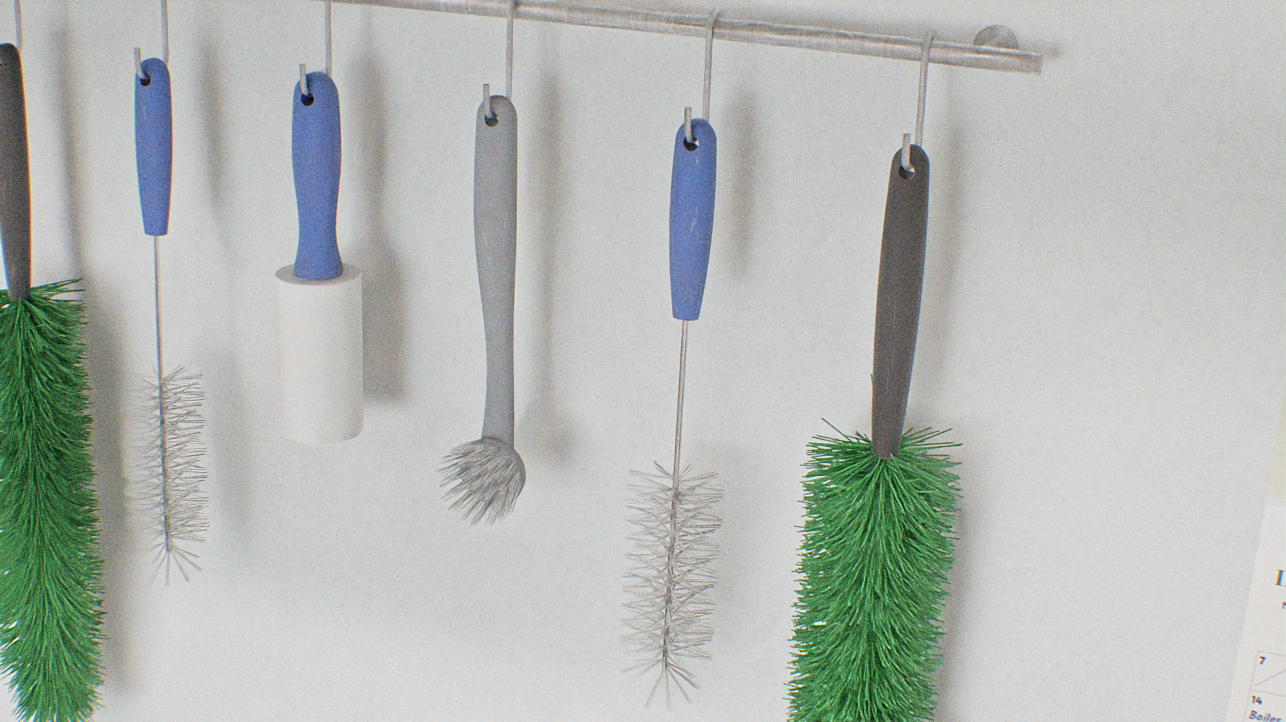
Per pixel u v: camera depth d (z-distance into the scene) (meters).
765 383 1.044
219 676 1.278
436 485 1.153
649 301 1.055
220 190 1.143
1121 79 0.913
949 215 0.971
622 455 1.094
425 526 1.166
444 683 1.202
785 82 0.982
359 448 1.166
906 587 0.966
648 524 1.103
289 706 1.262
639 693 1.146
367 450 1.164
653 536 1.035
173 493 1.239
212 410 1.202
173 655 1.289
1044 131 0.937
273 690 1.263
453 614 1.181
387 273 1.116
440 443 1.141
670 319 1.053
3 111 1.102
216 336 1.181
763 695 1.112
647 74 1.010
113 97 1.152
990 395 0.995
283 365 1.061
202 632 1.271
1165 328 0.946
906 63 0.953
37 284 1.227
